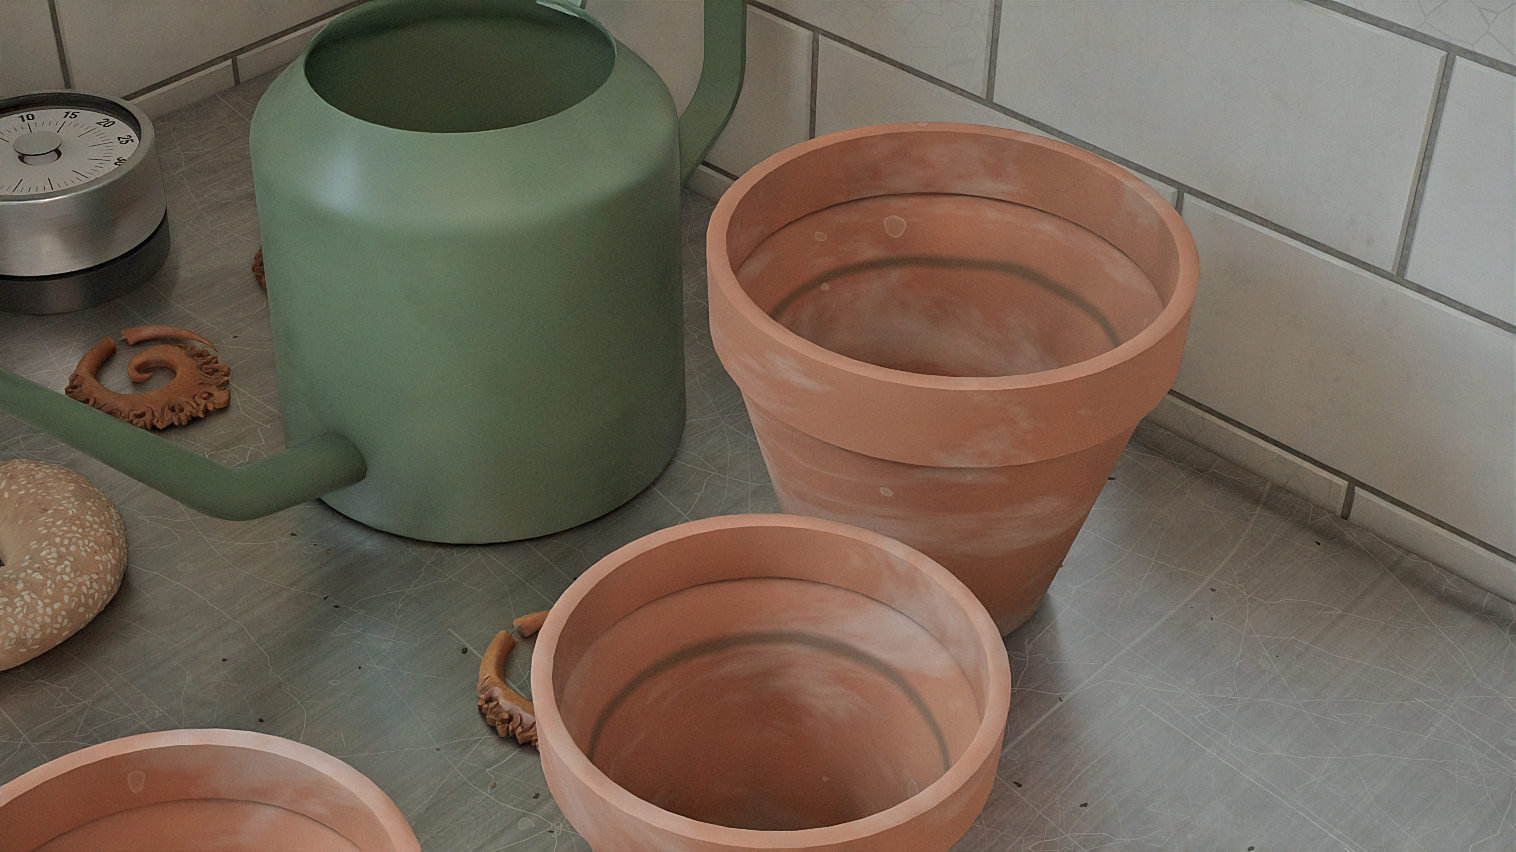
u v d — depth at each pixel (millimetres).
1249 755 618
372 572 673
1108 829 595
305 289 646
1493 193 616
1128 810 601
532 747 616
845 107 778
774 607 554
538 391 653
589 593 524
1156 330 573
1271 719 630
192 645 646
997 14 713
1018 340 673
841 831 464
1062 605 666
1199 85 669
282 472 645
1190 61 667
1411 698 637
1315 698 637
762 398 585
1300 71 642
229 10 897
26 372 751
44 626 629
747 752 568
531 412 657
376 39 710
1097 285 648
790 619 554
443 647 647
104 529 654
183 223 828
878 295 673
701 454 722
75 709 624
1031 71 712
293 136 635
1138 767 614
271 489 640
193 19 885
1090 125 705
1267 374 701
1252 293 690
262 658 642
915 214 666
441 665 641
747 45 798
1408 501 685
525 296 632
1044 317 665
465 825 592
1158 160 692
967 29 722
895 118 764
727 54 777
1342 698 637
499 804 598
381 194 617
